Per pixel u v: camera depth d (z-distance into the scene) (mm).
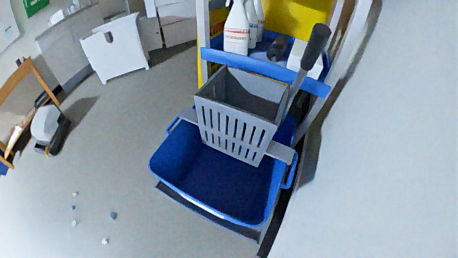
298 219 464
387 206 136
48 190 638
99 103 1176
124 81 1364
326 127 573
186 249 590
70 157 829
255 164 495
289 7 549
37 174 686
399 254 66
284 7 561
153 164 426
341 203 275
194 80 1328
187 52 1688
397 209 112
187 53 1671
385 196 151
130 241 580
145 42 1469
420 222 60
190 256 571
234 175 658
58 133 864
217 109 374
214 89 462
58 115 884
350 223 209
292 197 624
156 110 1107
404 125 149
